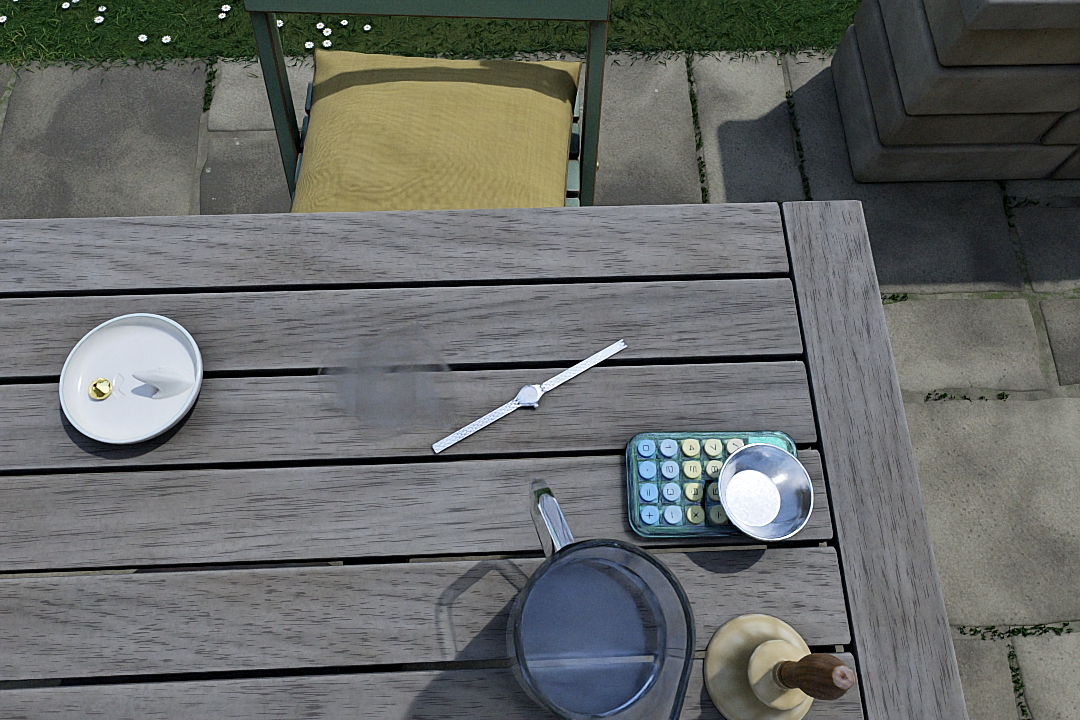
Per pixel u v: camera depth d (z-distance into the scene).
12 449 0.618
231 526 0.601
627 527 0.607
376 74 0.997
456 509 0.609
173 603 0.580
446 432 0.631
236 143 1.593
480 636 0.577
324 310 0.664
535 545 0.601
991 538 1.350
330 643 0.572
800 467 0.581
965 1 1.142
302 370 0.650
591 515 0.610
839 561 0.606
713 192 1.580
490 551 0.600
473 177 0.931
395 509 0.608
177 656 0.567
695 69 1.685
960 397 1.443
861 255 0.695
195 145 1.590
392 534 0.601
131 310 0.660
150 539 0.596
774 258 0.693
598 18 0.922
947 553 1.339
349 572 0.590
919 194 1.590
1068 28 1.147
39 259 0.675
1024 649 1.287
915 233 1.558
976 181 1.603
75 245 0.681
